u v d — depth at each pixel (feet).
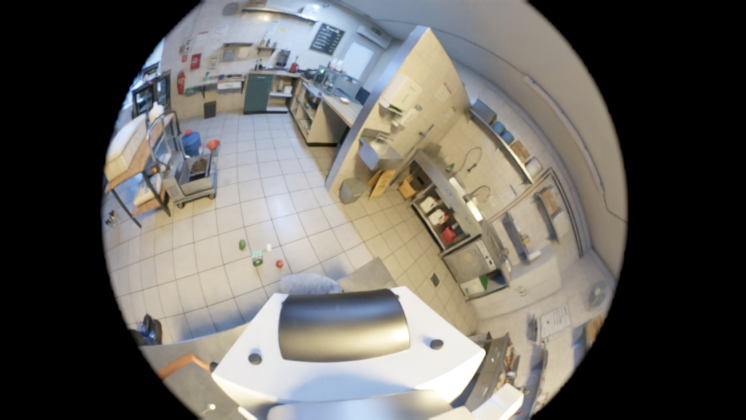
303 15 2.883
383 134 4.872
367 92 10.501
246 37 2.567
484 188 6.596
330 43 5.844
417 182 8.616
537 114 2.618
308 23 3.797
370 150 4.240
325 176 6.811
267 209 4.534
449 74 3.302
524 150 3.896
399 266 5.940
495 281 6.021
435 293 5.973
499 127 4.558
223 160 4.357
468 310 6.302
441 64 2.827
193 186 2.517
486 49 2.123
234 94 5.353
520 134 4.194
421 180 8.857
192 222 2.677
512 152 4.362
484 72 3.878
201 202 3.145
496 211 6.282
